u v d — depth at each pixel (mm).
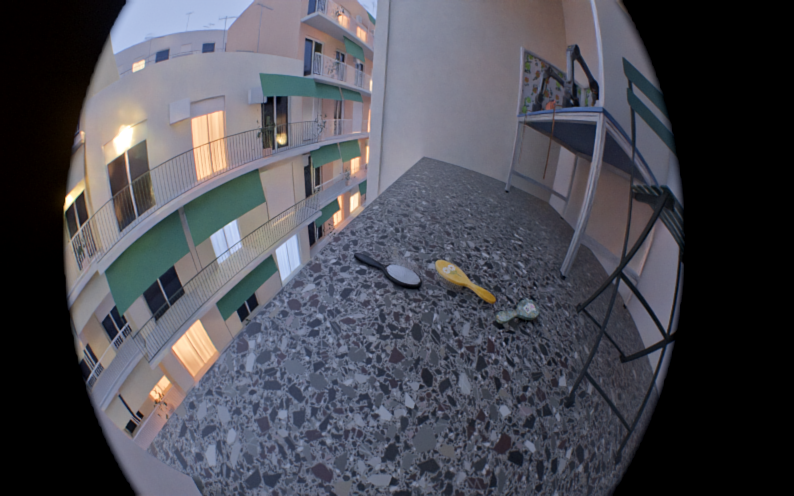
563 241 909
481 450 200
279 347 349
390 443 233
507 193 1625
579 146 833
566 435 135
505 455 177
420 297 506
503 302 489
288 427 230
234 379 263
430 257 655
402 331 419
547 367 291
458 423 251
